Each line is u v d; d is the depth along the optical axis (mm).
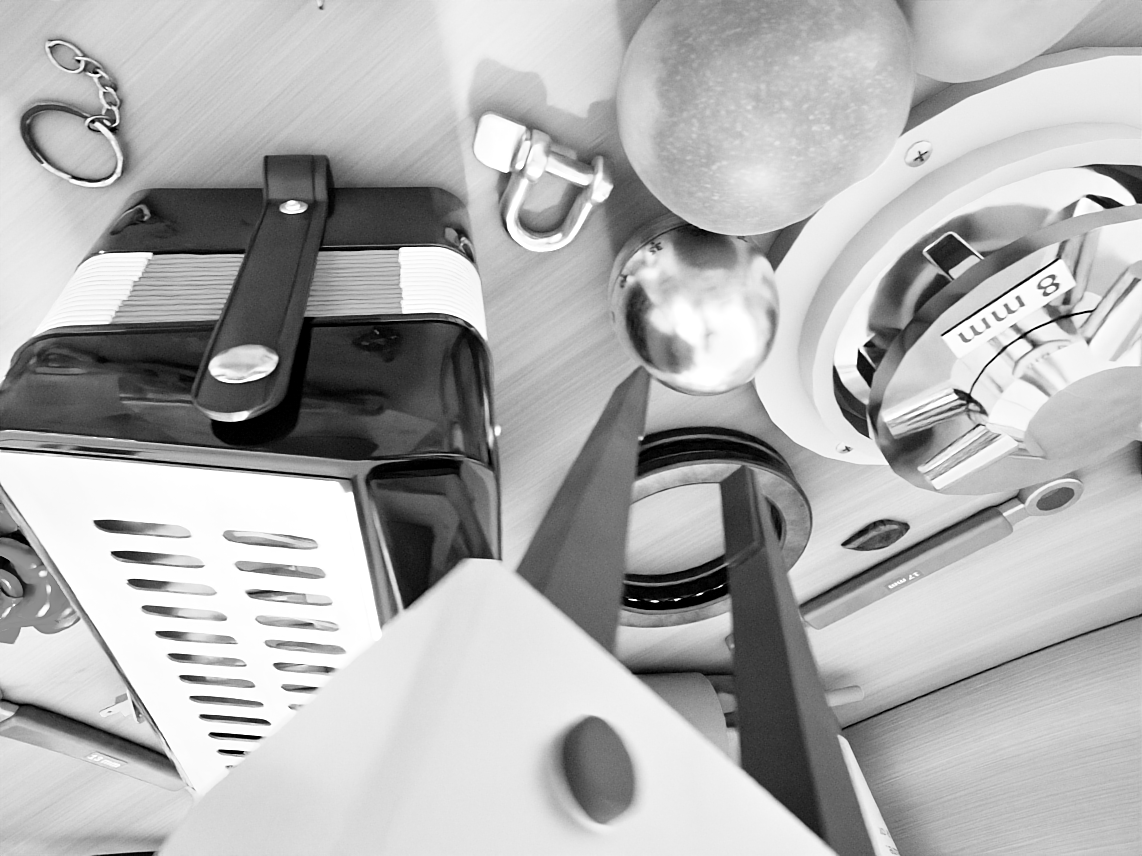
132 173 251
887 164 275
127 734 460
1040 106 269
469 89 248
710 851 51
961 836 531
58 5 221
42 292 273
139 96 237
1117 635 546
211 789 68
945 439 302
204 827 59
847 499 420
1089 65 264
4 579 312
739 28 190
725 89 192
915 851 541
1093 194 280
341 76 240
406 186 266
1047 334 266
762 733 110
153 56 230
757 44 188
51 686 419
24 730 422
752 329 243
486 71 245
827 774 101
